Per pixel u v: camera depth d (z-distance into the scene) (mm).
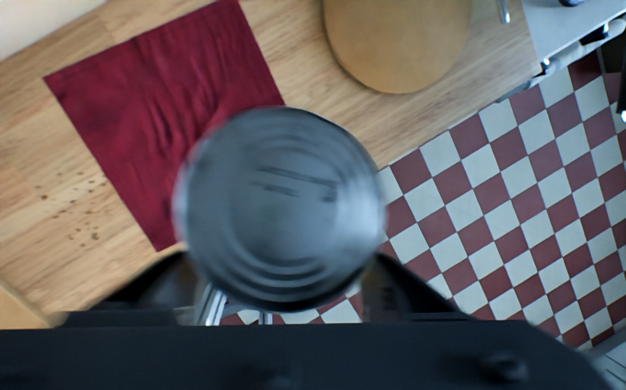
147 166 326
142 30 298
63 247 332
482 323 52
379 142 362
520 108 1367
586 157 1481
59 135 307
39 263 331
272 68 325
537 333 51
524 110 1372
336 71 336
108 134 313
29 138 303
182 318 53
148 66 305
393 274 109
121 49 298
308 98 338
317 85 336
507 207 1472
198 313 573
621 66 1321
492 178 1424
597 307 1714
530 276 1589
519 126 1386
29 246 326
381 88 338
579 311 1699
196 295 112
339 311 1453
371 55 328
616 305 1734
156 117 317
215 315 589
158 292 78
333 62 333
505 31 356
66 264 336
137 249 345
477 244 1493
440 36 336
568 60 539
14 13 241
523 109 1371
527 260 1563
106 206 329
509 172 1431
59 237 329
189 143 326
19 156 306
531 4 376
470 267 1516
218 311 603
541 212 1511
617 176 1535
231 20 308
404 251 1436
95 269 342
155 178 330
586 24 393
